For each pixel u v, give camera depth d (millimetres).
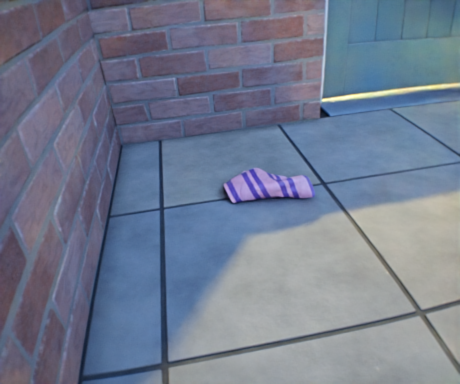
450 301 640
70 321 586
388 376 536
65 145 696
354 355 573
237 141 1277
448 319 608
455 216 839
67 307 582
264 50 1221
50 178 598
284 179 937
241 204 949
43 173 572
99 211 870
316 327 623
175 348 610
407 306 642
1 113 454
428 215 851
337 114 1405
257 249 798
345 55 1442
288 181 929
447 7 1405
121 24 1109
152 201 994
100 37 1121
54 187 610
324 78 1479
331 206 911
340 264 743
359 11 1370
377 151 1134
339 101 1510
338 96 1530
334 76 1481
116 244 851
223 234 851
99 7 1073
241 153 1197
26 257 473
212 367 577
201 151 1232
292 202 939
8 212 439
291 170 1077
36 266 496
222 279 732
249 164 1129
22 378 393
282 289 699
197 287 720
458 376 519
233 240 830
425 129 1240
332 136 1249
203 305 681
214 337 622
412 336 590
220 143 1274
